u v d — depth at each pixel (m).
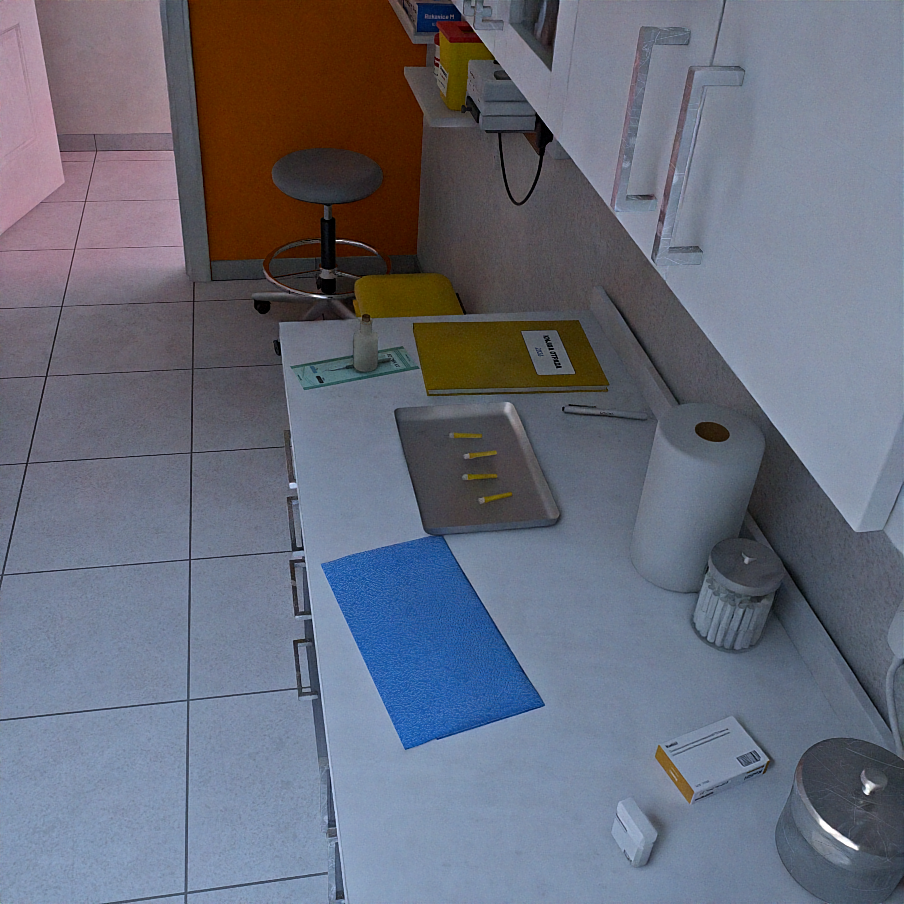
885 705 1.099
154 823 1.968
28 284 3.637
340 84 3.409
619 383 1.679
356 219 3.713
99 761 2.072
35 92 4.018
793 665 1.203
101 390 3.133
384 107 3.484
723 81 0.649
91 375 3.196
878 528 0.564
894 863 0.910
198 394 3.149
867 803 0.929
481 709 1.113
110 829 1.952
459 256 3.096
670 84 0.760
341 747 1.070
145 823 1.967
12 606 2.396
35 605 2.403
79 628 2.355
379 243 3.789
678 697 1.153
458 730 1.090
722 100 0.681
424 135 3.533
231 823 1.979
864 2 0.523
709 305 0.721
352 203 3.673
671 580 1.280
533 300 2.336
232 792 2.034
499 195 2.577
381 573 1.277
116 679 2.243
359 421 1.546
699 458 1.170
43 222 4.047
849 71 0.539
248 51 3.289
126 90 4.546
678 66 0.744
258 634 2.375
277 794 2.037
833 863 0.927
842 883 0.935
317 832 1.975
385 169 3.619
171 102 3.381
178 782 2.045
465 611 1.234
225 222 3.624
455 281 3.178
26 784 2.019
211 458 2.896
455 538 1.346
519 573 1.300
